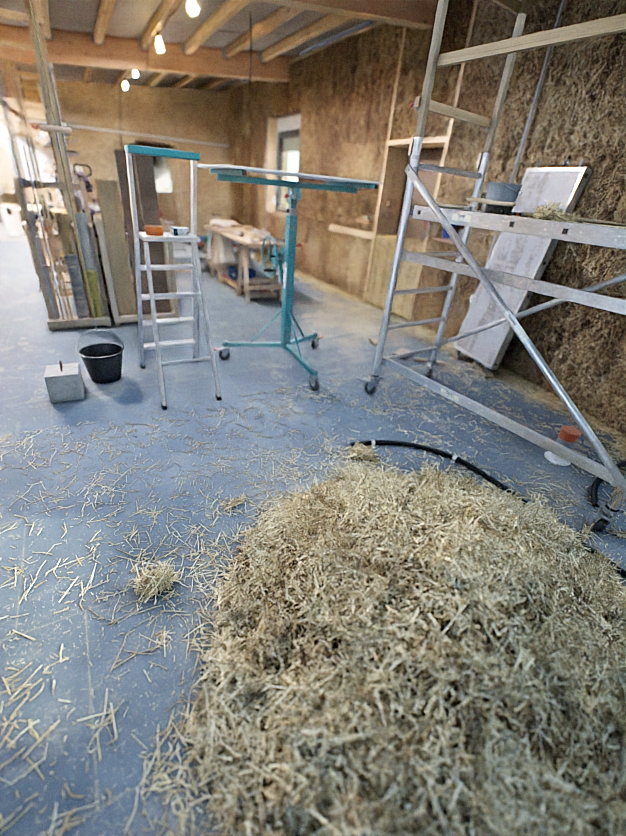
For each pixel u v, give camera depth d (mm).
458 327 4304
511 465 2426
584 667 1177
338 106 5417
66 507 1829
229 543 1727
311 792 939
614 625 1351
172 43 5486
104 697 1180
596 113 2812
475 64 3596
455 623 1140
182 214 9309
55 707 1147
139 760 1059
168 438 2378
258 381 3164
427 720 997
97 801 979
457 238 2161
